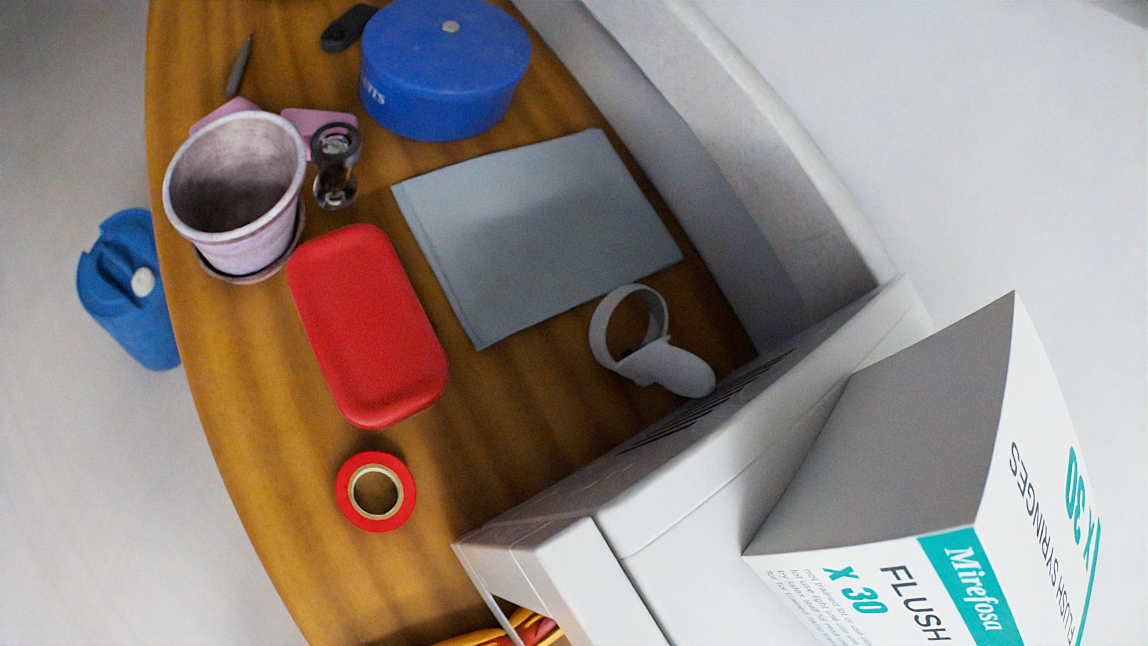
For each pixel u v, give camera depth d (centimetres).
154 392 110.4
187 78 50.0
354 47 59.8
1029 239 29.2
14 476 80.1
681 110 51.5
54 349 98.8
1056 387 17.5
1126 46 14.2
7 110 105.6
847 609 18.9
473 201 56.3
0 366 87.0
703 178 59.6
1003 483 12.7
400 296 43.5
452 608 41.7
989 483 12.3
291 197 38.1
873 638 18.6
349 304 42.0
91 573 83.8
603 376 54.6
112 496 95.2
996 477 12.6
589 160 63.8
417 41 51.8
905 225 40.2
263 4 58.0
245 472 39.7
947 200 35.3
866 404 24.7
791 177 44.1
